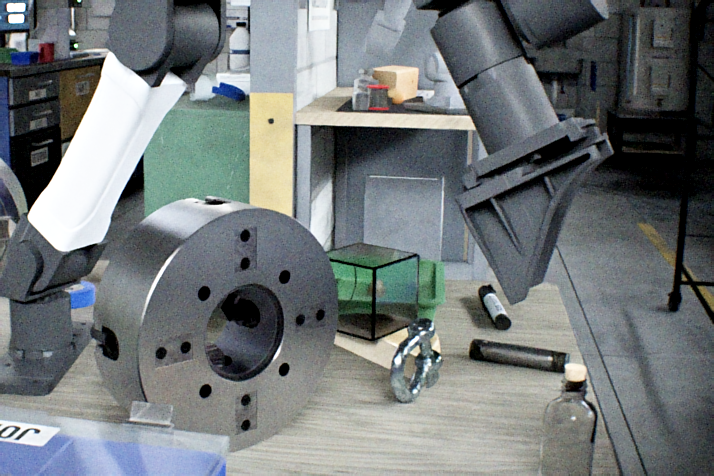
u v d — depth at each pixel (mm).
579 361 1002
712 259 4666
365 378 963
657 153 8026
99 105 883
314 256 819
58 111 5018
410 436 827
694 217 5672
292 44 2451
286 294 806
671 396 2955
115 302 752
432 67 2521
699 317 3748
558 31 666
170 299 735
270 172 2518
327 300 835
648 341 3478
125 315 738
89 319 1144
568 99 8097
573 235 5201
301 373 829
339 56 3364
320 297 830
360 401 905
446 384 945
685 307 3884
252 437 805
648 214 5758
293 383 825
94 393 919
